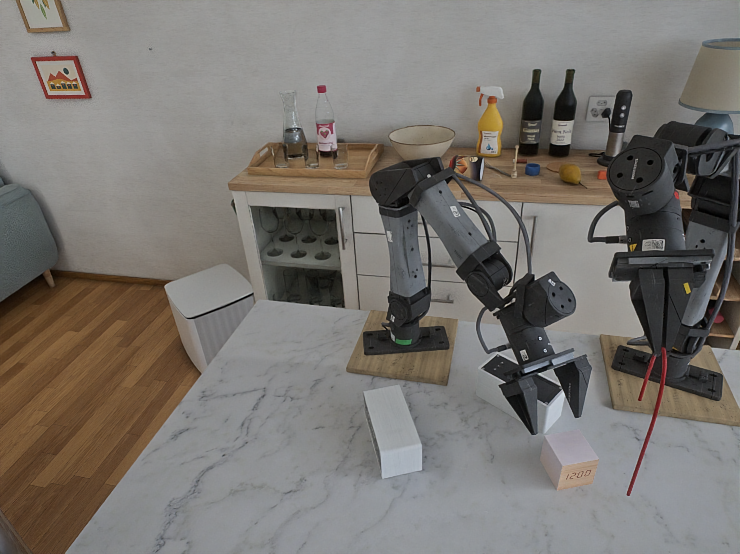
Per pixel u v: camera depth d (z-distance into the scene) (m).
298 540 0.781
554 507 0.802
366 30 1.898
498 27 1.789
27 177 2.679
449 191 0.897
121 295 2.793
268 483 0.871
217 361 1.153
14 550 0.874
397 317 1.067
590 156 1.863
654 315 0.588
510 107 1.920
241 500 0.846
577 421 0.944
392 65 1.942
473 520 0.792
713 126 1.601
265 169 1.887
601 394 0.998
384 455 0.831
